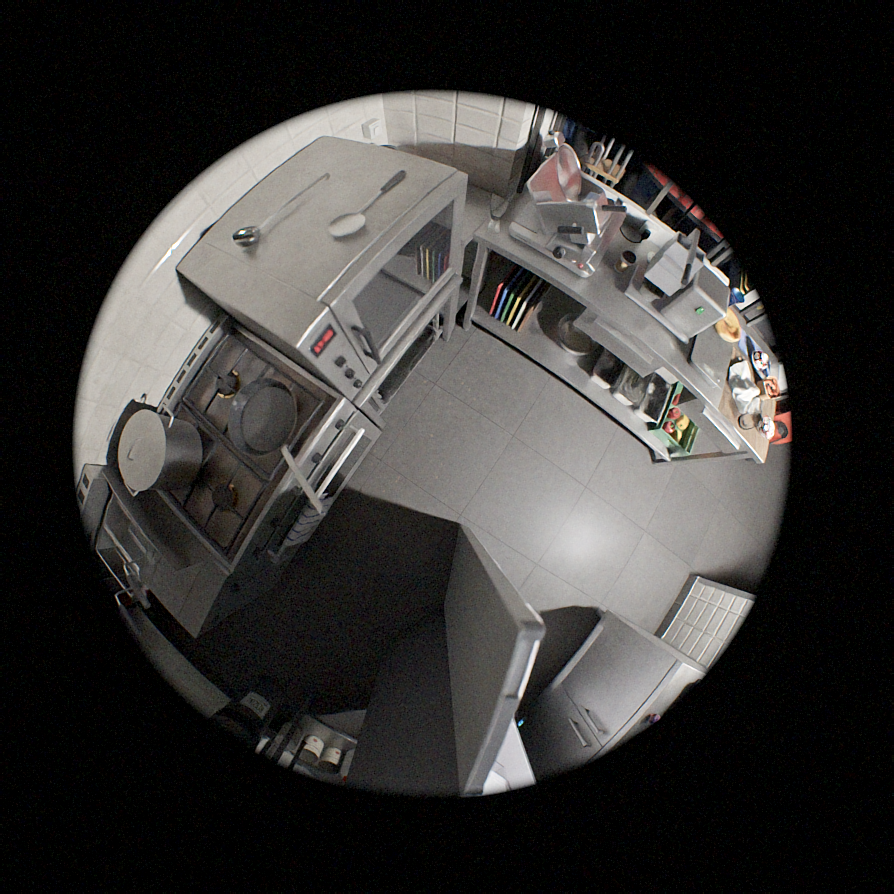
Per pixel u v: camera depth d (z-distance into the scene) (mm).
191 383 1034
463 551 1403
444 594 1769
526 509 1830
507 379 1929
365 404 1328
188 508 992
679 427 1647
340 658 1712
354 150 759
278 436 976
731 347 1024
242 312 681
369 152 755
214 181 614
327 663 1706
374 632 1738
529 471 1858
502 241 1073
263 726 1276
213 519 987
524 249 1068
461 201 839
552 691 1485
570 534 1807
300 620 1745
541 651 1710
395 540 1812
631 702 932
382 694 1125
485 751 458
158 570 914
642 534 1798
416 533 1817
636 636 1213
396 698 1036
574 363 1735
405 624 1745
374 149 757
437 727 738
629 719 866
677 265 789
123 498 777
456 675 880
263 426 981
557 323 1768
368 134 911
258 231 701
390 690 1126
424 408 1908
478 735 489
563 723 1159
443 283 1231
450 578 1683
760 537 1763
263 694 1490
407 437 1887
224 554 931
